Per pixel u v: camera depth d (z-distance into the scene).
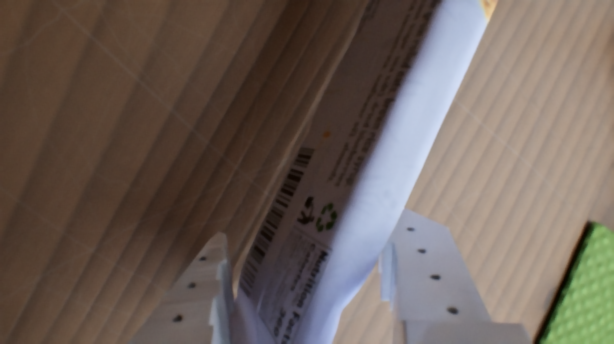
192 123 0.124
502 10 0.167
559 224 0.198
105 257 0.119
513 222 0.185
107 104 0.114
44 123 0.109
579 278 0.202
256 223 0.136
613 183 0.211
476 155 0.171
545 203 0.192
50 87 0.108
